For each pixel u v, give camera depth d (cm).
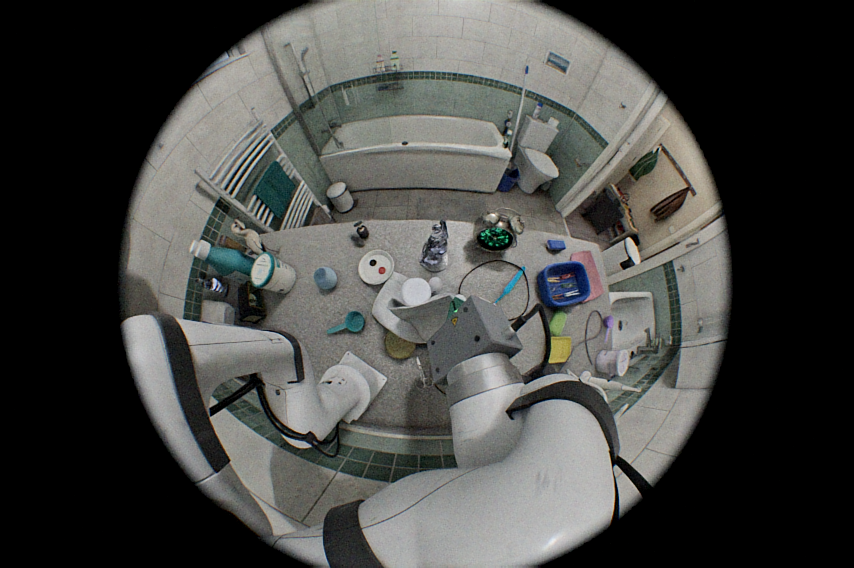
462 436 10.0
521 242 49.8
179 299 20.0
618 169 115.3
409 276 46.7
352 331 42.8
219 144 21.9
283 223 82.0
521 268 46.4
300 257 48.2
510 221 36.2
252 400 27.9
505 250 44.8
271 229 72.9
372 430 33.2
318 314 43.7
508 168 142.9
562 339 41.4
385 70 71.5
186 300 24.1
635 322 57.9
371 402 37.5
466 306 18.5
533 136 118.7
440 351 19.3
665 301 37.0
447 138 150.2
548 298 40.9
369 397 31.8
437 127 137.4
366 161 123.7
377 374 39.5
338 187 130.6
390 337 40.0
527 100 87.8
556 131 101.2
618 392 27.8
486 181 144.6
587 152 89.5
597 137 68.0
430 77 82.3
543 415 5.5
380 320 40.3
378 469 19.7
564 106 75.5
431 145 109.6
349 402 25.8
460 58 58.6
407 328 38.7
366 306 44.5
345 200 142.5
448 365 17.1
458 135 144.8
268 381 13.6
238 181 44.7
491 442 8.2
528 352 41.3
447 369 16.9
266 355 10.6
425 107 117.4
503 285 46.2
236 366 6.6
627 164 93.4
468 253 48.5
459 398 12.4
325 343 41.7
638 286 63.8
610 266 115.2
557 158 138.0
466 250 48.7
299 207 94.8
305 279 46.3
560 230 155.9
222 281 45.8
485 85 84.1
